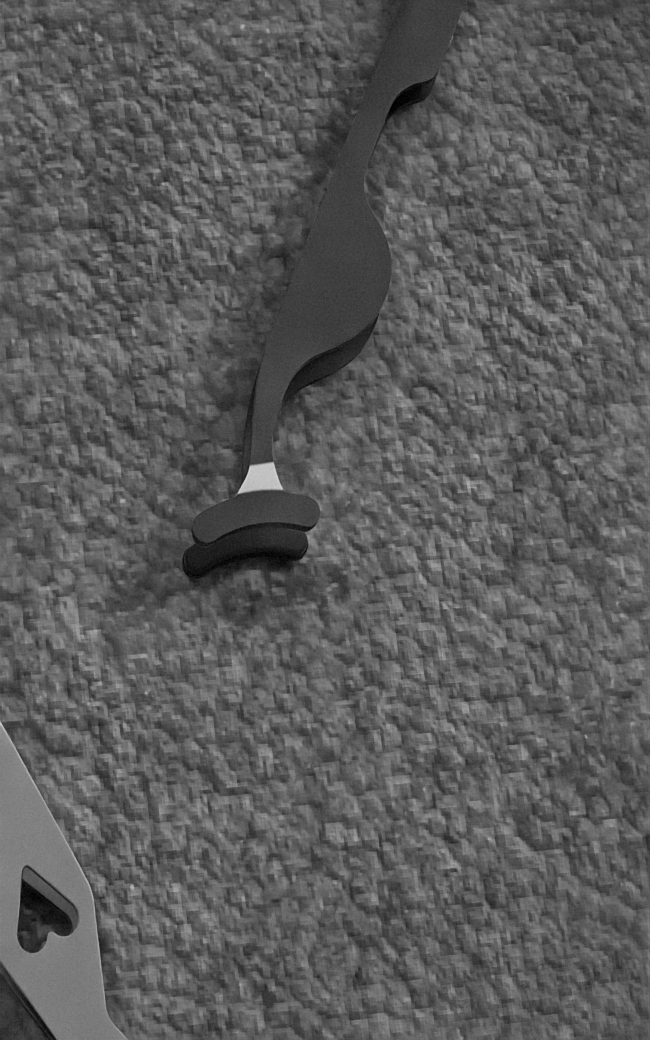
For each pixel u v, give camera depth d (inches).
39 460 15.36
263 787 14.96
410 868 14.94
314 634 15.27
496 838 15.05
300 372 15.66
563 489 15.74
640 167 16.46
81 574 15.19
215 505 14.90
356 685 15.21
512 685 15.34
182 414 15.56
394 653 15.30
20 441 15.38
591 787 15.22
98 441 15.44
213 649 15.16
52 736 14.89
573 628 15.49
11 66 16.08
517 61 16.56
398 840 14.97
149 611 15.18
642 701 15.41
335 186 15.77
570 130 16.47
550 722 15.30
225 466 15.50
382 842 14.96
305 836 14.91
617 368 16.02
